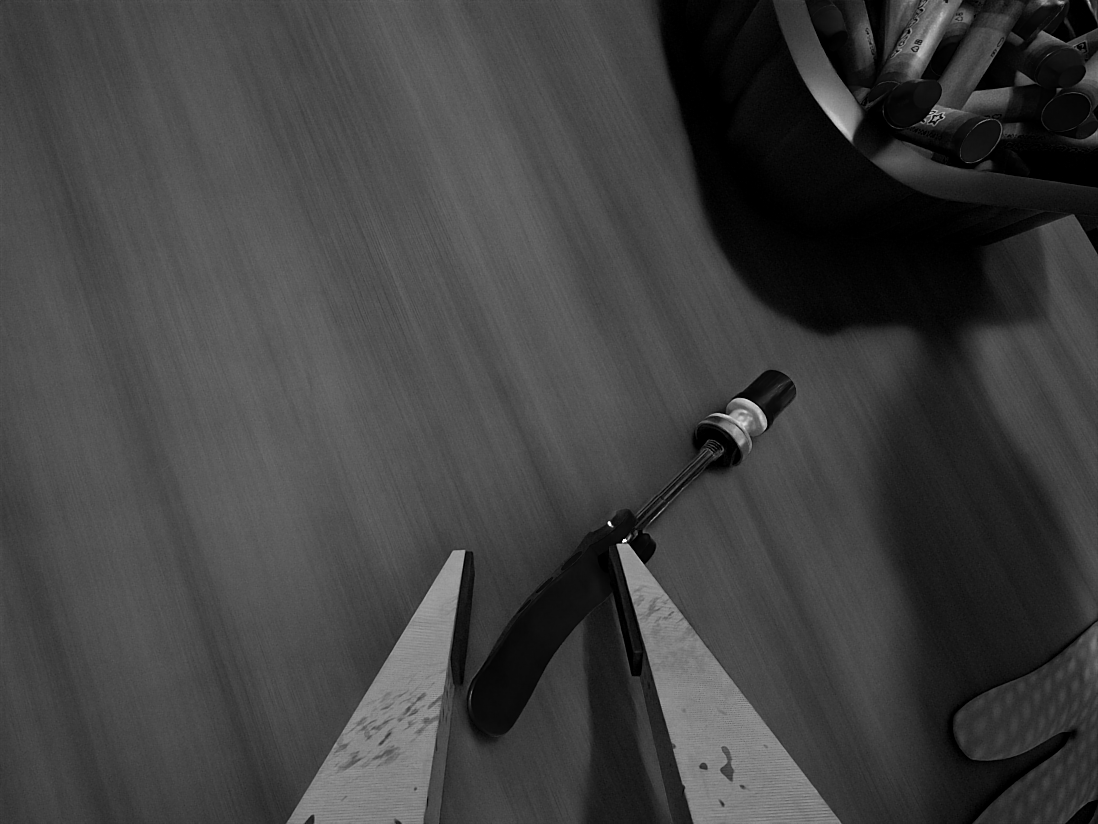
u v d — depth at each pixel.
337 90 0.165
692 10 0.221
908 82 0.150
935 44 0.183
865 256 0.233
